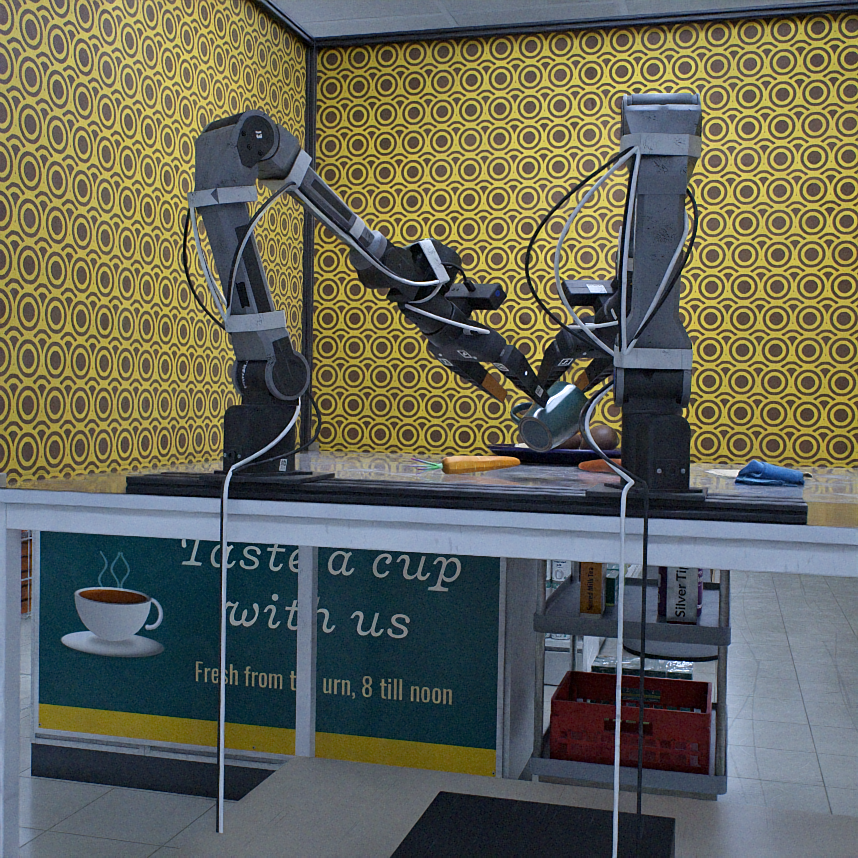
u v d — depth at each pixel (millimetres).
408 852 1727
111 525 1389
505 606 2647
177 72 1924
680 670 2909
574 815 1893
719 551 1196
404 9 3845
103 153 1707
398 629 2714
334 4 3809
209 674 2848
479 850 1739
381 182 2468
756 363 2267
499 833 1809
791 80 2238
